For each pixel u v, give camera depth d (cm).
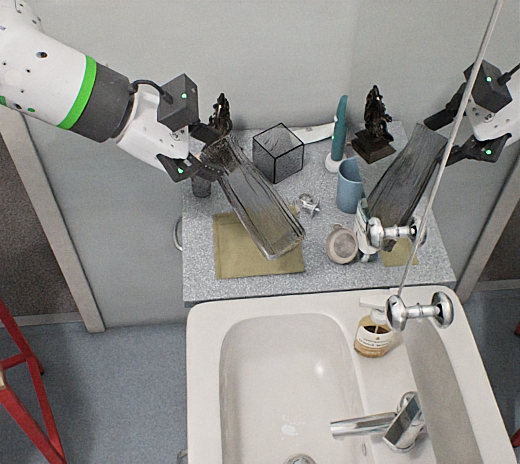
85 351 196.3
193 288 112.2
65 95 77.4
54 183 147.2
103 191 151.0
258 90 131.3
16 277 213.5
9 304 206.7
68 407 184.8
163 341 198.8
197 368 102.4
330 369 114.5
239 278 113.7
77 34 116.8
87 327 197.3
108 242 166.9
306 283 113.3
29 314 204.4
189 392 99.8
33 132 134.4
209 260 116.2
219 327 107.3
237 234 119.6
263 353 115.3
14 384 189.1
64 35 116.8
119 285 183.4
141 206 156.7
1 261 217.6
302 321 111.3
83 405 185.2
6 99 76.1
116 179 148.2
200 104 132.7
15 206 233.5
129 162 144.2
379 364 103.4
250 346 113.8
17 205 233.8
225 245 118.2
